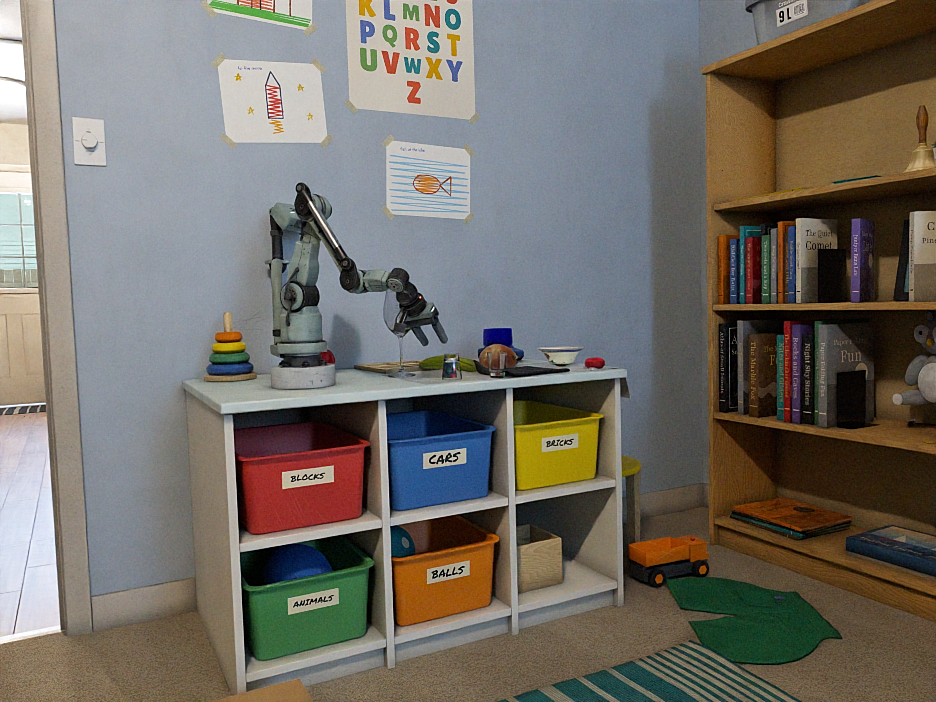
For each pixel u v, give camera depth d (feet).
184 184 6.391
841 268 6.943
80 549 6.102
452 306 7.627
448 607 5.735
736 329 7.728
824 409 6.690
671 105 8.853
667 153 8.857
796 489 8.038
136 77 6.183
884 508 7.166
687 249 9.068
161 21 6.252
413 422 6.849
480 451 5.784
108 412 6.194
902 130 6.812
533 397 7.377
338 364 7.094
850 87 7.236
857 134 7.199
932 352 6.200
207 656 5.685
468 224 7.671
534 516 7.483
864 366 6.882
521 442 5.955
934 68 6.533
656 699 4.857
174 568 6.488
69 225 6.004
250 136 6.625
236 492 4.850
